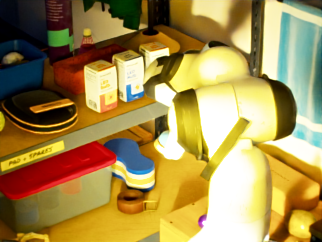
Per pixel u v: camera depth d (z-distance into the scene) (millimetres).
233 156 1421
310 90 2301
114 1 2775
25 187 2406
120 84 2287
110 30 3150
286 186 2373
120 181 2736
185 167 2809
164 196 2656
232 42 2625
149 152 2898
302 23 2255
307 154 2509
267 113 1430
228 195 1427
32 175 2463
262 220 1472
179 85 1651
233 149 1430
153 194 2667
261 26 2499
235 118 1421
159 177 2756
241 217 1448
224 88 1443
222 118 1420
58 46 2447
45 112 2109
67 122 2142
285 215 2357
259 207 1444
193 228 2330
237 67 1503
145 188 2670
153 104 2289
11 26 3403
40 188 2400
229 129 1424
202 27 2718
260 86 1452
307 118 2351
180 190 2686
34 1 3545
